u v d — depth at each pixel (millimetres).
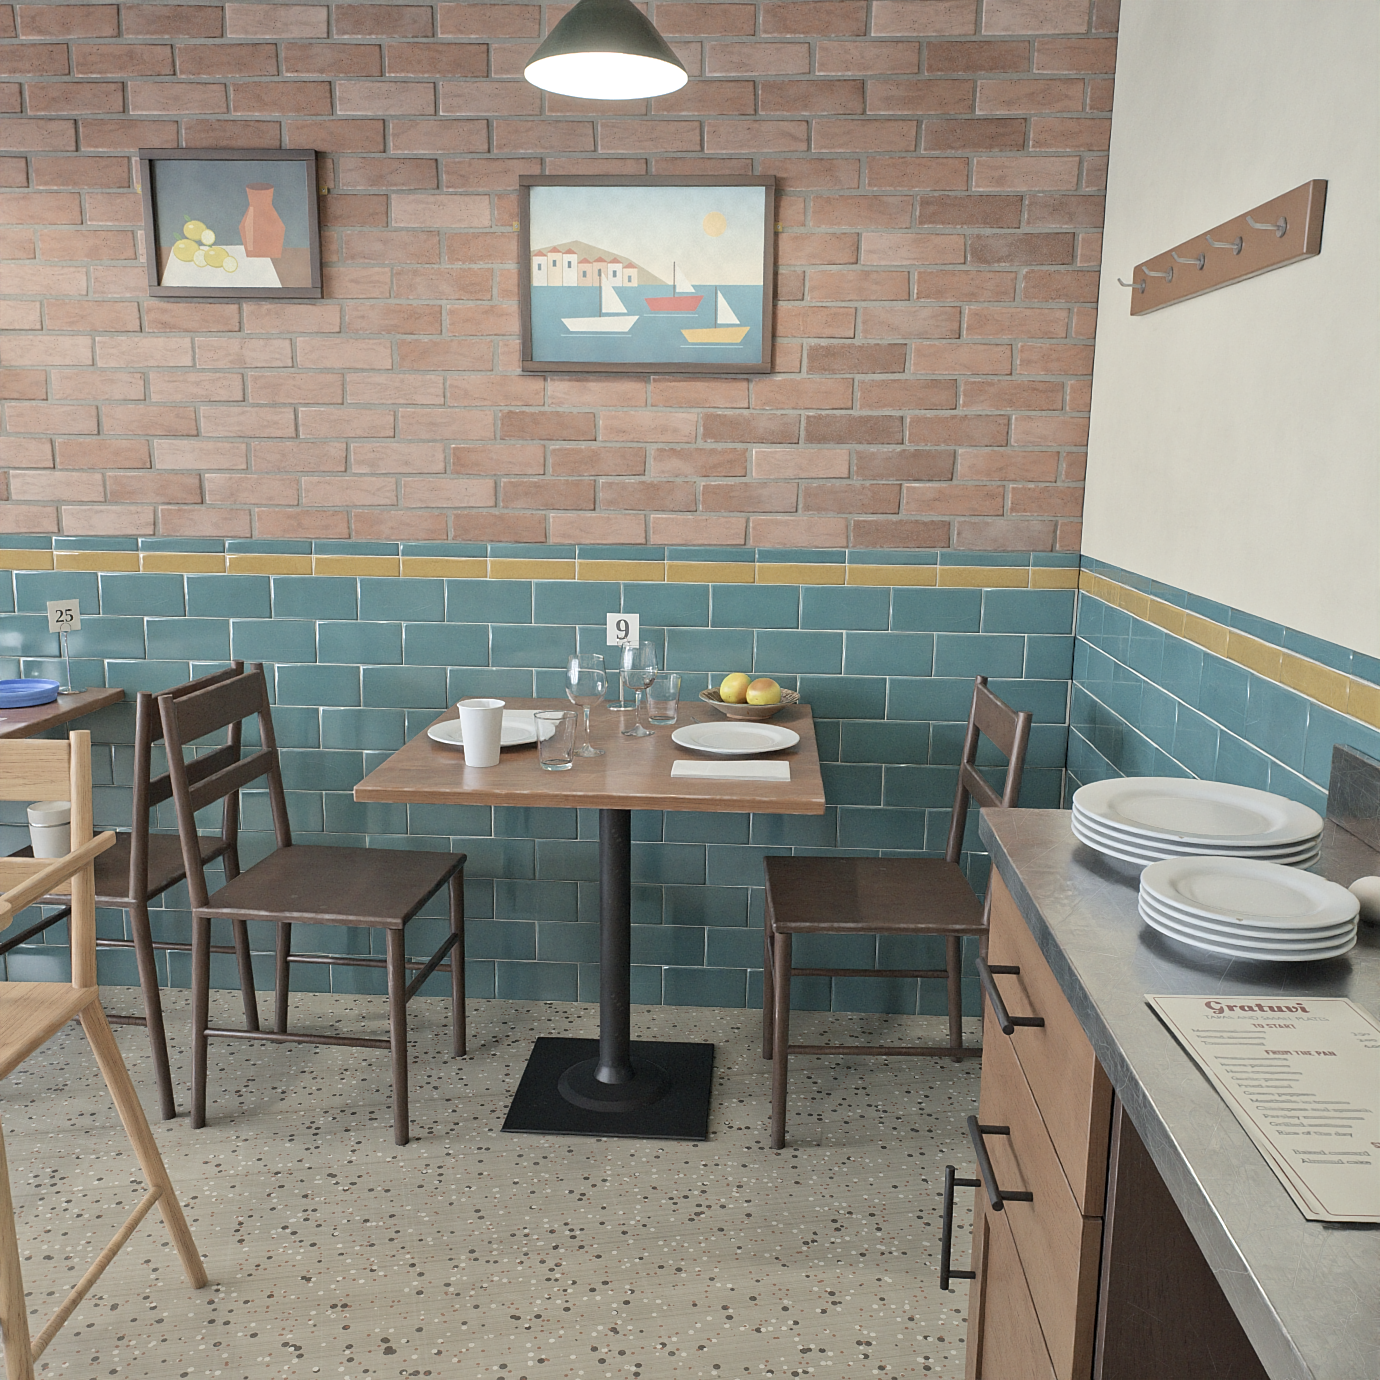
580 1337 1944
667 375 2806
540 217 2747
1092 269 2711
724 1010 3062
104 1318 1978
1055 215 2693
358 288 2807
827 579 2864
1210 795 1450
